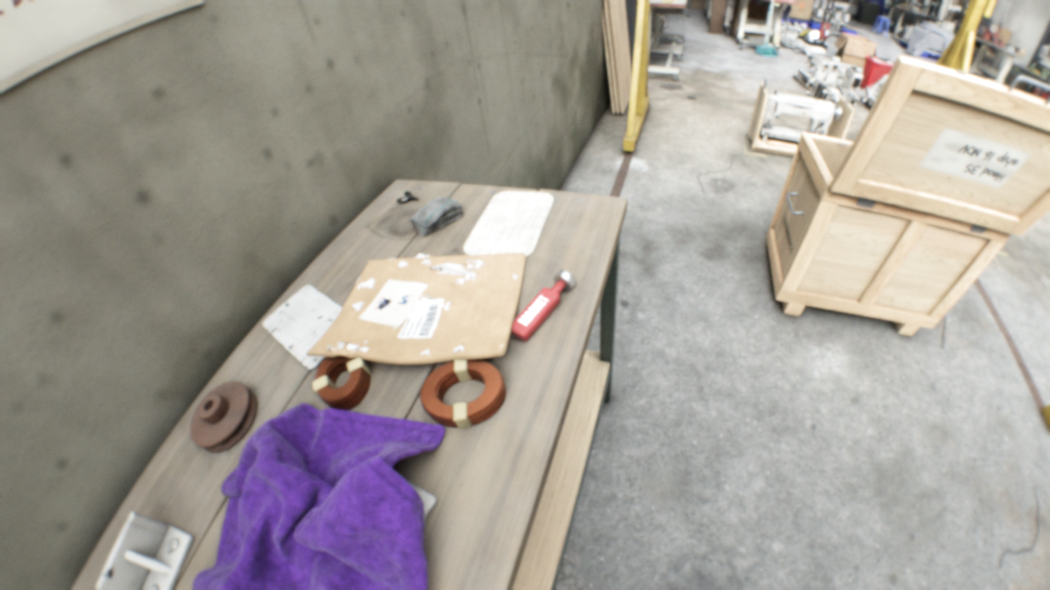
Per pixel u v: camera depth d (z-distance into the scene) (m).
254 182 0.494
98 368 0.305
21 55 0.166
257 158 0.489
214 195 0.434
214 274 0.456
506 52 1.210
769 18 4.351
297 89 0.526
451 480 0.365
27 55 0.171
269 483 0.304
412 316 0.513
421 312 0.518
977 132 0.690
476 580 0.300
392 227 0.678
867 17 8.939
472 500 0.351
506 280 0.554
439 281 0.560
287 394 0.437
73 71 0.222
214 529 0.313
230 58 0.401
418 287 0.551
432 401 0.402
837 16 6.562
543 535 0.755
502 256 0.590
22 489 0.207
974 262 1.011
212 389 0.441
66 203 0.251
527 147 1.573
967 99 0.627
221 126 0.419
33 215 0.218
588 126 2.558
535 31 1.399
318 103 0.575
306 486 0.307
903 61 0.627
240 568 0.247
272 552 0.285
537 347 0.476
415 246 0.632
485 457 0.381
